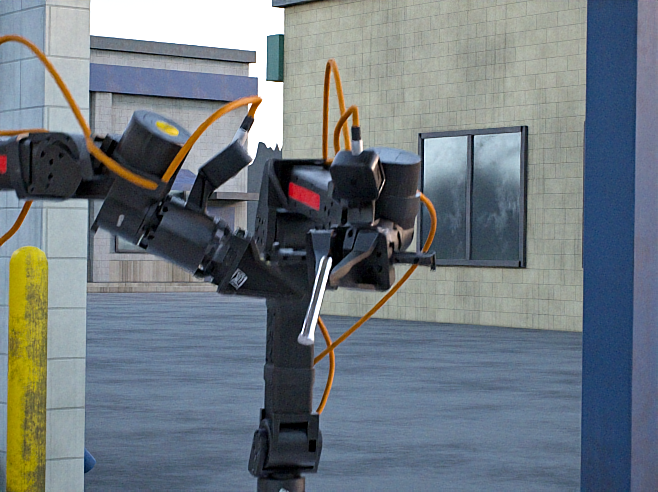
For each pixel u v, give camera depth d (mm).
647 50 2906
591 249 2965
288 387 2079
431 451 8941
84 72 6873
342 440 9393
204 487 7499
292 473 2114
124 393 12155
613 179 2924
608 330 2930
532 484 7739
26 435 6439
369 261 1681
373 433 9768
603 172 2944
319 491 7425
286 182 2037
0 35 7099
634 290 2892
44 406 6493
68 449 6844
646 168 2907
